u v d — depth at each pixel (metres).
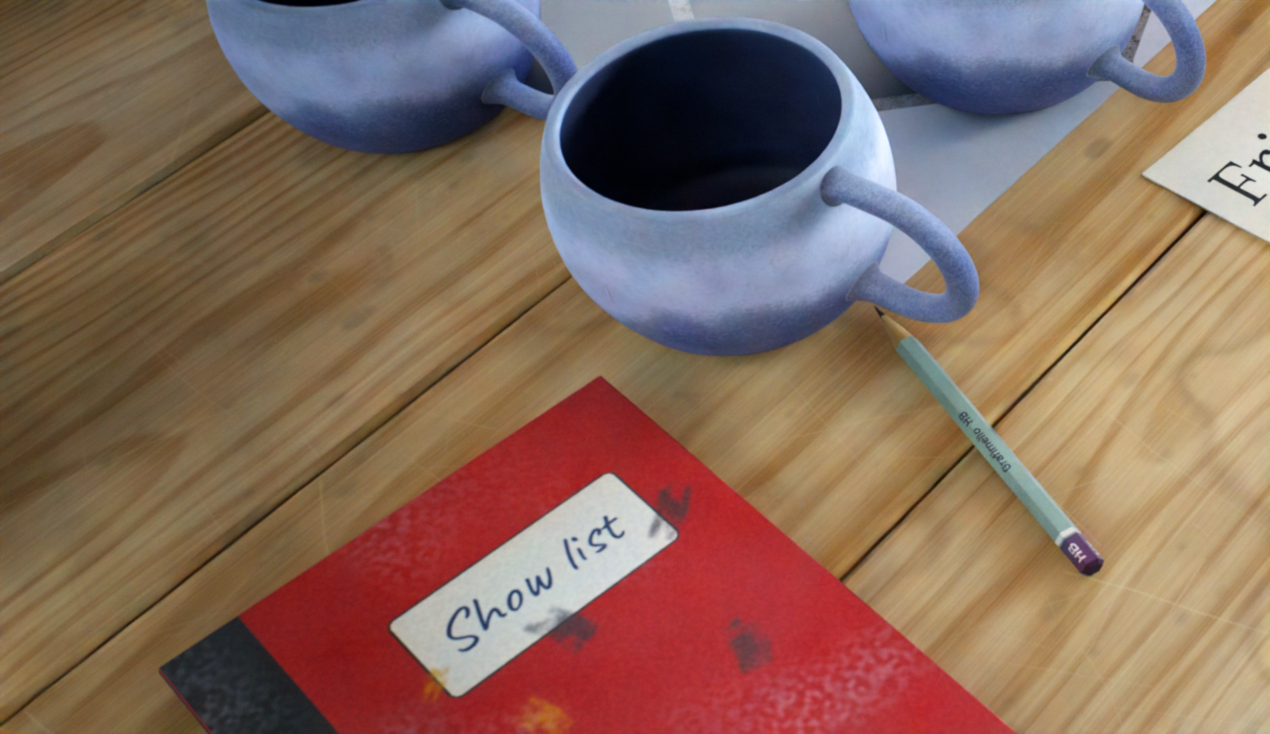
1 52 0.740
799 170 0.659
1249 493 0.571
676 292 0.562
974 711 0.502
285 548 0.567
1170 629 0.538
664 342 0.594
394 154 0.690
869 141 0.581
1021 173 0.672
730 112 0.648
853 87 0.584
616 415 0.578
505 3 0.625
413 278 0.645
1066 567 0.554
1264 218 0.652
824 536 0.564
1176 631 0.537
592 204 0.553
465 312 0.633
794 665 0.513
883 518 0.568
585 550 0.542
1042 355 0.612
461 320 0.631
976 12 0.633
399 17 0.628
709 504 0.553
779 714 0.503
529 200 0.671
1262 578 0.549
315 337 0.627
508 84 0.669
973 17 0.635
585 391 0.585
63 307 0.640
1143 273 0.641
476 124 0.684
